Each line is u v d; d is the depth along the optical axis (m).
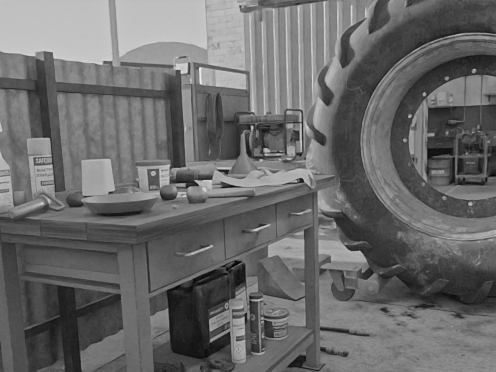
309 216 2.260
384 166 3.344
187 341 2.098
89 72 2.471
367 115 3.165
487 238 2.939
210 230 1.596
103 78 2.555
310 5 7.826
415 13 2.911
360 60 3.086
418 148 7.423
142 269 1.330
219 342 2.151
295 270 3.810
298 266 3.840
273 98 8.326
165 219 1.305
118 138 2.664
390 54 3.018
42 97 2.186
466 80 11.269
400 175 3.569
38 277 1.556
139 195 1.502
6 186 1.490
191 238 1.512
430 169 9.697
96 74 2.497
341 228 3.332
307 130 3.312
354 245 3.261
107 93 2.533
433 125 11.713
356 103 3.147
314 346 2.394
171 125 2.968
